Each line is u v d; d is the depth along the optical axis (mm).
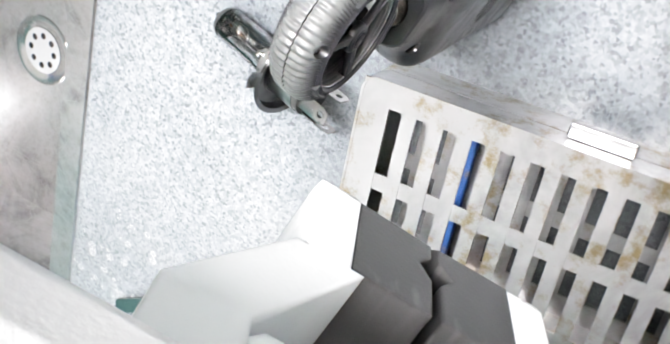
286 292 64
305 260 71
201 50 423
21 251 743
